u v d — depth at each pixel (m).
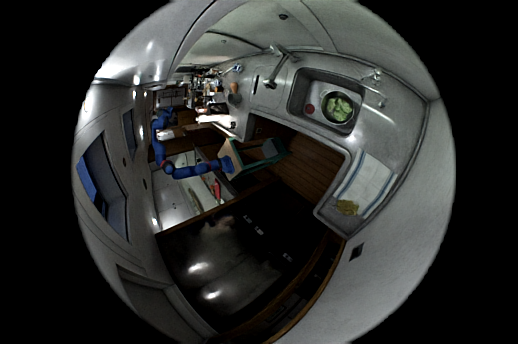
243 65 0.783
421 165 0.162
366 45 0.135
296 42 0.385
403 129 0.250
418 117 0.151
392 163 0.338
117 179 0.394
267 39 0.414
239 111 0.994
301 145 1.656
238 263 0.868
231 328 0.284
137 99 0.882
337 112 0.610
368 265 0.219
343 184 0.564
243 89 0.877
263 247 1.060
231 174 1.345
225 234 1.089
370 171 0.438
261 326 0.645
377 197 0.426
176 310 0.253
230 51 0.619
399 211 0.235
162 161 0.774
